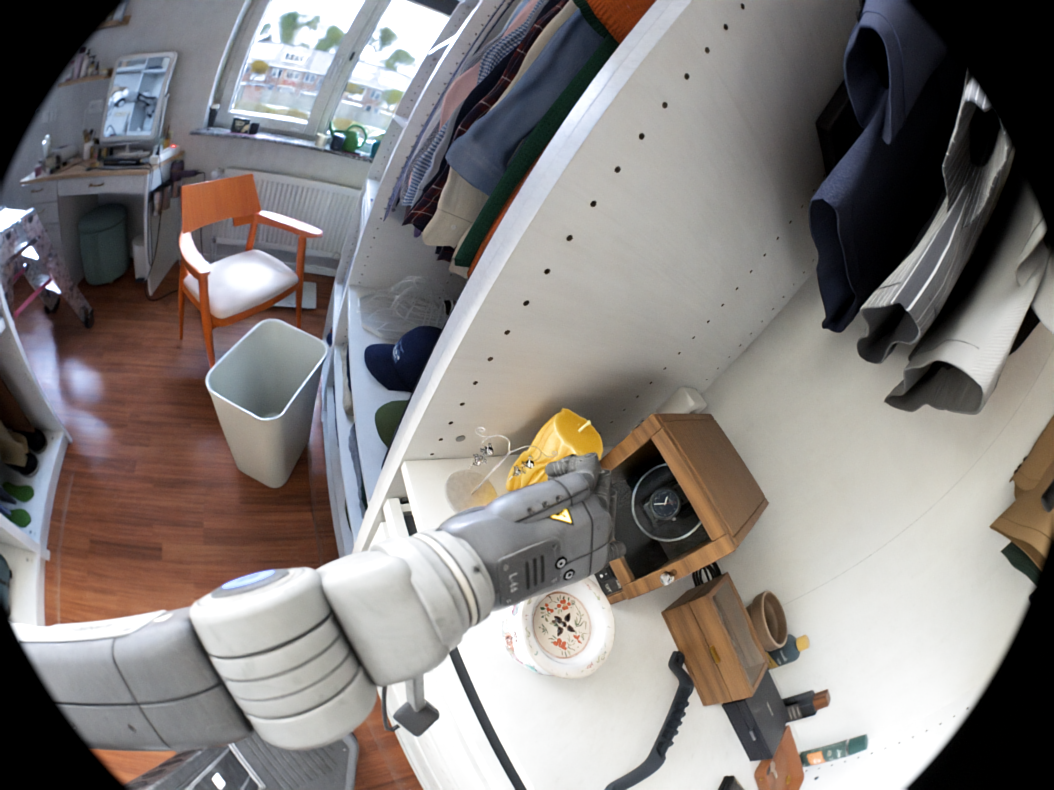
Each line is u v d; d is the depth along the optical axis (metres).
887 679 0.161
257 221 1.076
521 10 0.356
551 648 0.235
